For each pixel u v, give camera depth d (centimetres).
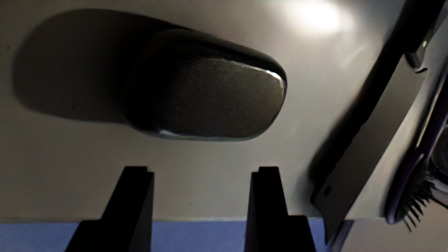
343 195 35.7
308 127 30.4
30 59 14.7
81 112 16.7
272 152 27.8
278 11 24.0
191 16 19.4
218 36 21.1
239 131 20.1
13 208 15.8
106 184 18.6
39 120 15.5
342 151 33.3
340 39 30.2
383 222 239.8
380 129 37.6
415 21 37.5
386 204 48.7
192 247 155.7
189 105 17.2
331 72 30.6
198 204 23.7
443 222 224.2
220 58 17.8
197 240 156.7
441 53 48.0
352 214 41.8
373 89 36.9
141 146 19.5
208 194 24.1
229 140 20.0
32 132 15.5
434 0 37.8
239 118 19.8
